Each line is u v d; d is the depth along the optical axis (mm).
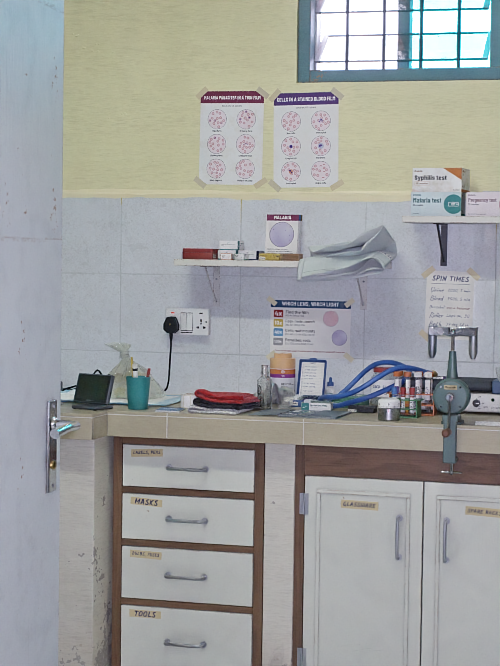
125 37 5302
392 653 4591
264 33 5175
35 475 2941
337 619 4631
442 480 4533
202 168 5243
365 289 5106
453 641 4543
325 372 5062
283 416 4633
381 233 4874
